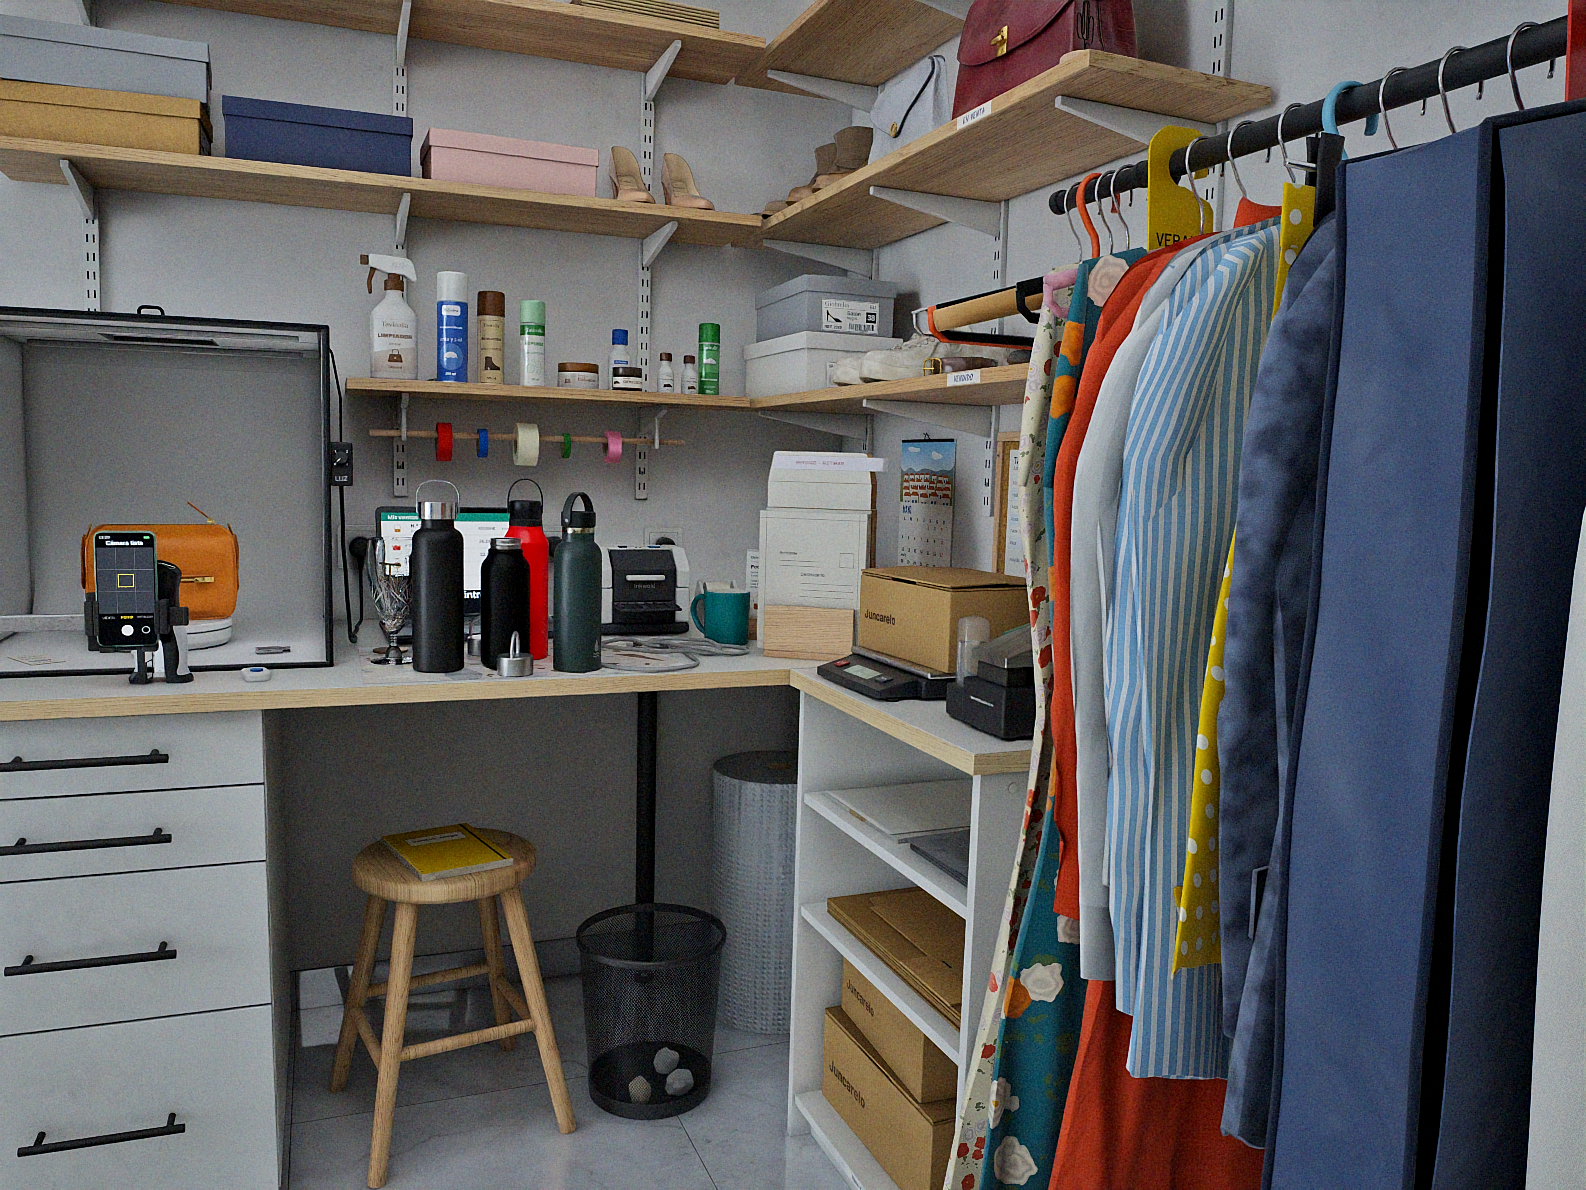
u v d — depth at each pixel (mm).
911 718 1464
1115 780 843
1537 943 569
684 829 2516
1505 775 542
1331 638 599
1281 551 708
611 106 2284
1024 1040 1034
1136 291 892
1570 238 527
